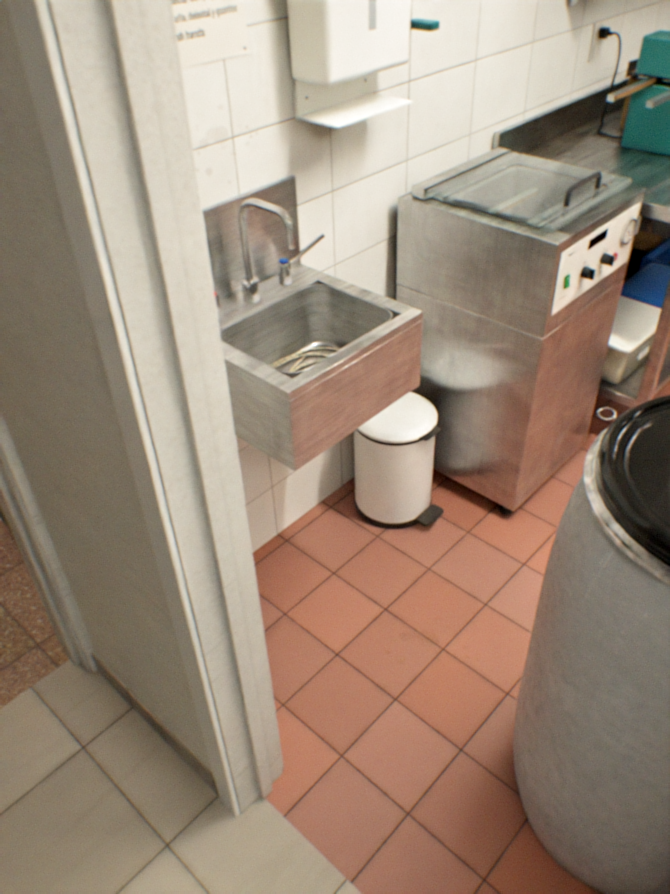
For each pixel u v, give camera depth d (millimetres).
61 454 1283
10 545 2310
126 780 1709
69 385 1093
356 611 2070
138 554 1253
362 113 1660
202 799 1669
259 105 1582
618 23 2574
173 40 770
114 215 797
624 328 2478
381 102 1728
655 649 1006
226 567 1193
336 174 1844
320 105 1689
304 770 1715
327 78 1537
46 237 903
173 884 1532
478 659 1936
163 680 1547
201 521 1118
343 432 1610
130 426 975
